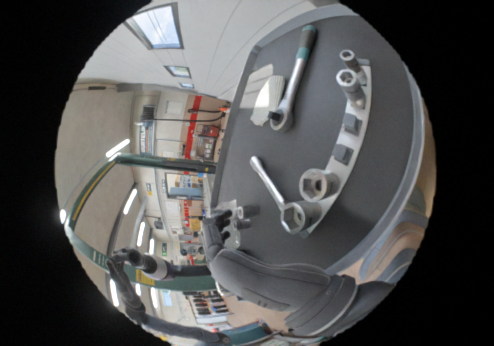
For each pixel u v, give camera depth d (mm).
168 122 3908
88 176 924
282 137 188
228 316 2465
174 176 7683
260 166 216
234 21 195
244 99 360
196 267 206
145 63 594
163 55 499
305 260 112
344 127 89
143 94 2817
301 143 151
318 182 102
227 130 430
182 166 3228
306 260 110
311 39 88
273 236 180
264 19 164
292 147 167
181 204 5998
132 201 3865
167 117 3793
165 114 3697
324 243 97
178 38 308
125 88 1488
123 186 3088
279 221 174
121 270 58
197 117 4306
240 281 57
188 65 823
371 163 65
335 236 88
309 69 124
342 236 80
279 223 173
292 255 134
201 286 737
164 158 2905
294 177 159
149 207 5239
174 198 5645
